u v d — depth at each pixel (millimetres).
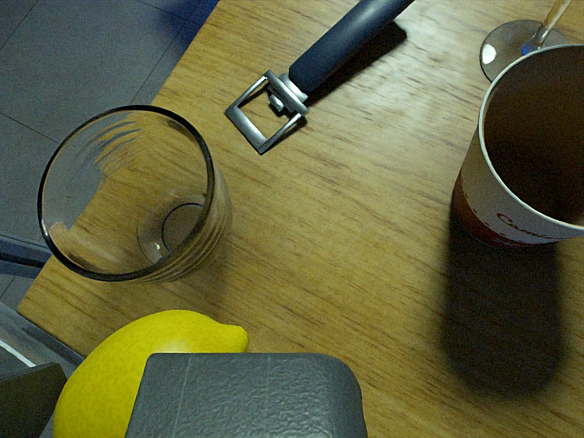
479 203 199
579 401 218
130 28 1514
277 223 262
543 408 219
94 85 1463
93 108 1438
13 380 123
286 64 293
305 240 258
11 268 508
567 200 231
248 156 277
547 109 209
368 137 271
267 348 243
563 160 229
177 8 1515
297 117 272
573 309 231
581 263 237
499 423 220
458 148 263
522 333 230
